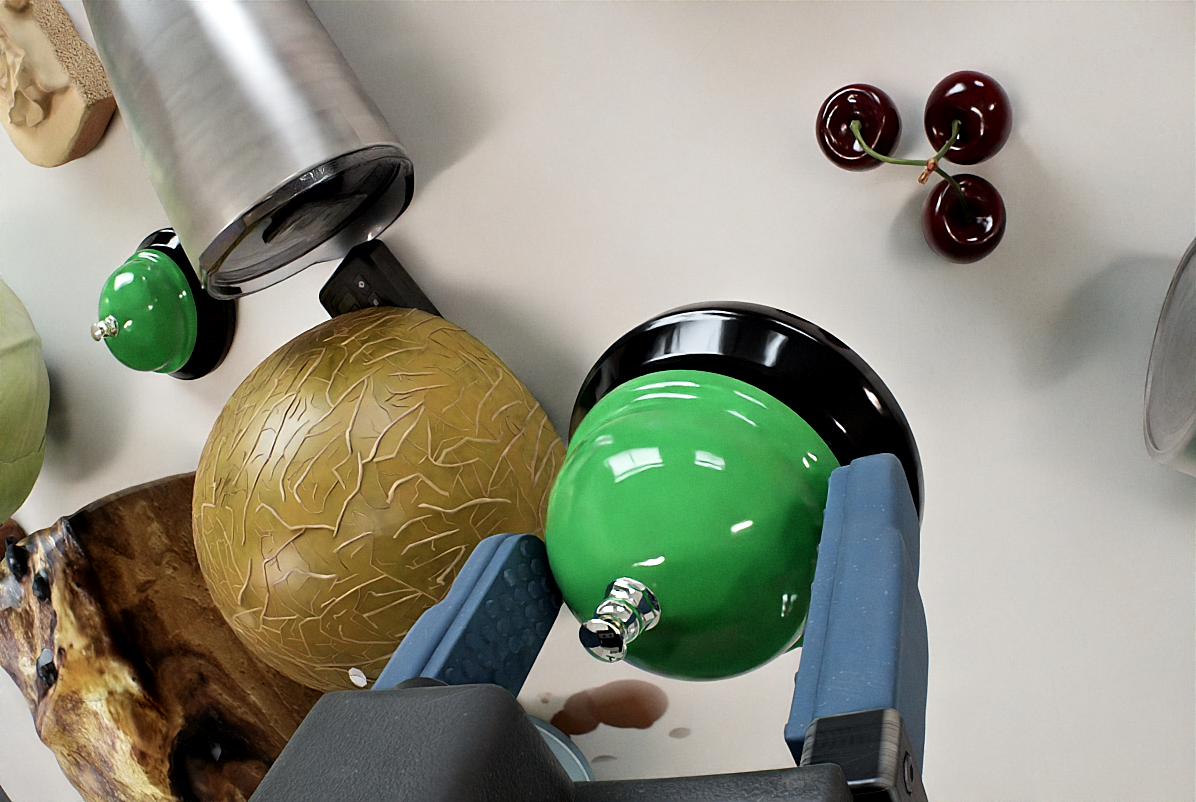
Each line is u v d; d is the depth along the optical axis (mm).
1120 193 249
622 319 321
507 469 288
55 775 642
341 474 265
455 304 342
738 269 302
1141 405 265
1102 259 257
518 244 326
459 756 70
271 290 372
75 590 315
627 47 291
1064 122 249
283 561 262
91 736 311
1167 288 251
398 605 267
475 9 304
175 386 412
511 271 330
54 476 480
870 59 265
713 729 362
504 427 294
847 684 92
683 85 289
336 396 277
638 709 371
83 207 403
